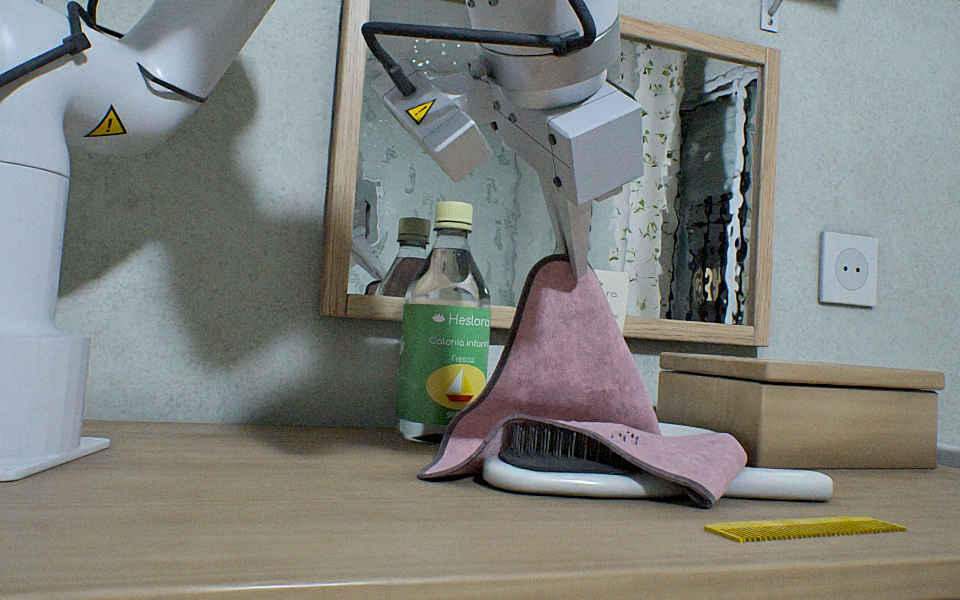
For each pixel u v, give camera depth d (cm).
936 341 100.5
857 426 68.7
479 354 67.7
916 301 99.7
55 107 48.4
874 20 99.5
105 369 68.1
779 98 93.9
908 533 44.4
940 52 103.1
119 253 68.9
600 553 35.8
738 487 50.7
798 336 93.2
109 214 68.8
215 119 72.1
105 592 27.0
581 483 47.4
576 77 40.4
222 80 72.5
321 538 35.1
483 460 51.4
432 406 65.8
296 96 74.7
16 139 46.3
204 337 71.0
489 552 34.8
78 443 49.5
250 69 73.4
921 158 101.1
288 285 73.7
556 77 40.2
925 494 57.9
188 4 57.0
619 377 55.7
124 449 53.6
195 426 66.7
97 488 41.7
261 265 72.9
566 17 38.2
